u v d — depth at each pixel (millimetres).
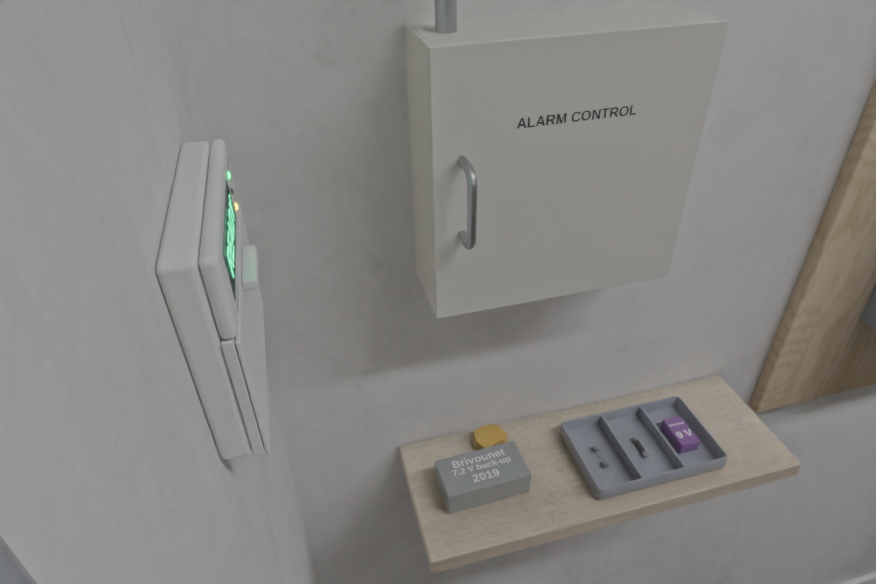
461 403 780
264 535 449
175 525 228
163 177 312
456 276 557
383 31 501
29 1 173
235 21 469
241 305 322
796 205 738
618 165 535
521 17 510
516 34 461
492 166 503
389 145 559
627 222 574
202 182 330
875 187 729
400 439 788
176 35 437
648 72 492
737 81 617
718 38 491
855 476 1202
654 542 1135
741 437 790
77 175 188
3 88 147
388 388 731
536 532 685
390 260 629
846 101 668
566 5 529
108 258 204
